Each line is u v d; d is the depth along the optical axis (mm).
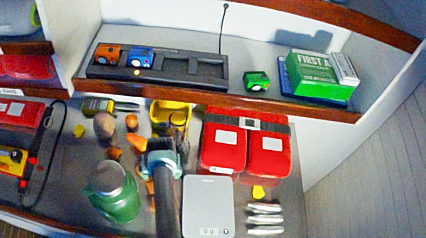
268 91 671
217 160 891
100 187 603
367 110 627
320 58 669
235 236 840
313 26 718
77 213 794
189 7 693
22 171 817
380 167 1086
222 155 892
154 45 703
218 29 754
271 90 674
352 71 623
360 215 1173
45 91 561
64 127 956
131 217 783
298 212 912
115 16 714
